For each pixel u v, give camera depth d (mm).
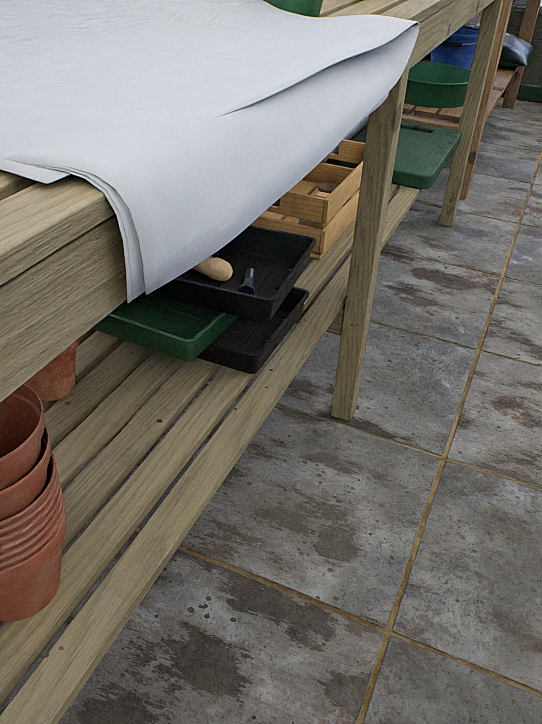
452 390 1533
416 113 2425
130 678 955
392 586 1100
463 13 1351
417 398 1503
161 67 622
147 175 414
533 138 3106
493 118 3343
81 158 406
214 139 478
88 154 412
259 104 543
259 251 1184
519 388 1551
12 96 518
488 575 1126
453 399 1506
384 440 1385
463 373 1588
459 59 2734
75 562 765
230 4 830
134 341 1027
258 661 985
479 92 1994
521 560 1154
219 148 477
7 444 670
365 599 1077
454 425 1439
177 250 439
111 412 977
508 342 1705
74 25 695
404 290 1897
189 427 959
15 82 554
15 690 934
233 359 1055
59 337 392
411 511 1232
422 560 1145
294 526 1192
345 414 1419
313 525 1195
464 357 1642
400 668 986
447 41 2675
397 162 1785
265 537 1169
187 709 924
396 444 1377
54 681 653
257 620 1038
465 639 1029
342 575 1112
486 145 2990
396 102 1024
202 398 1013
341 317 1291
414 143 1921
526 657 1009
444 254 2093
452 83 2390
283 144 547
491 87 2221
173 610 1046
